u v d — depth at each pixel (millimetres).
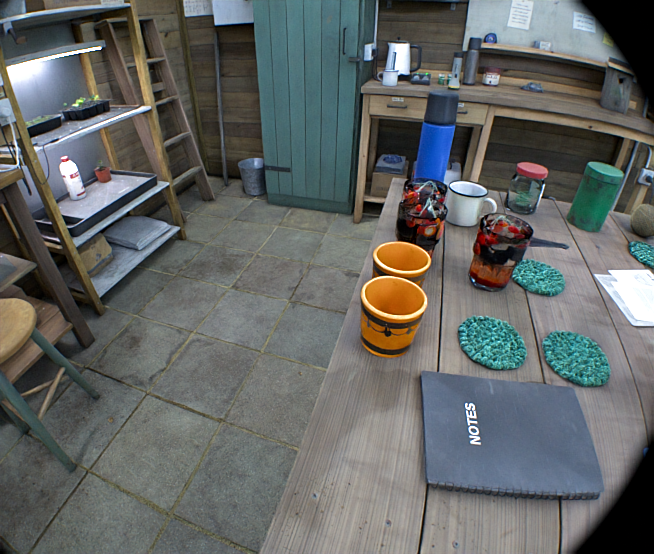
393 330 455
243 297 1833
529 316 550
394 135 2436
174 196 2133
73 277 1847
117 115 1642
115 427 1260
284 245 2223
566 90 1858
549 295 582
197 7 2354
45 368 1486
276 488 1080
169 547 940
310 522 334
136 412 1312
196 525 993
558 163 2127
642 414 385
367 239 2243
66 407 1326
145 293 1889
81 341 1551
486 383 441
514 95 1708
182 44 2525
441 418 406
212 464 1147
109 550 924
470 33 1886
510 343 498
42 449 1179
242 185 3018
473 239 741
